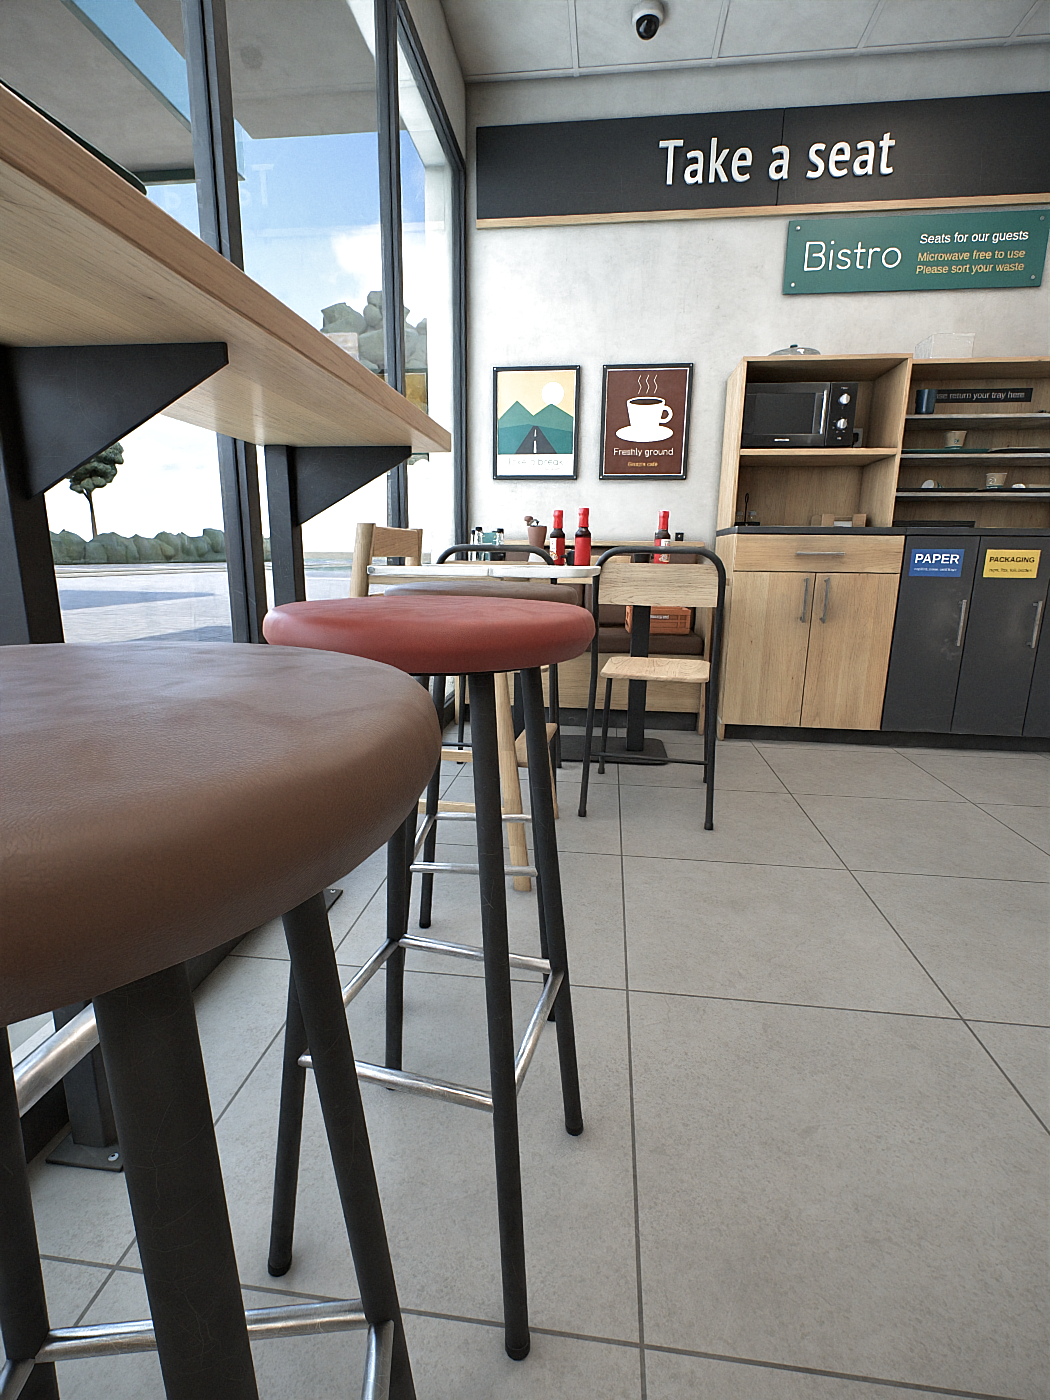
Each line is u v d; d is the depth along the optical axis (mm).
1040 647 2786
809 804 2278
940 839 2006
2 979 131
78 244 480
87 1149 923
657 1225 837
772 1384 677
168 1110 195
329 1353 698
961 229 2978
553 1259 795
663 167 3067
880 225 3012
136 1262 785
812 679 2926
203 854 154
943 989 1304
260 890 168
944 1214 856
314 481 1387
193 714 210
